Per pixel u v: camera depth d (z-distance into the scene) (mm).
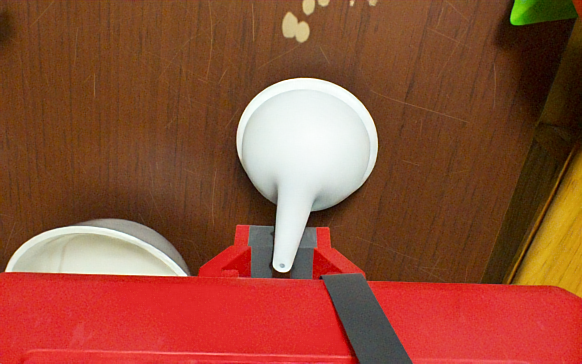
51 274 228
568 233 397
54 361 196
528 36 321
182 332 205
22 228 411
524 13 293
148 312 212
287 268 249
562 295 225
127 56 348
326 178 298
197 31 337
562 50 323
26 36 349
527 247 406
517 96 336
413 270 396
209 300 218
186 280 227
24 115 372
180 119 363
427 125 349
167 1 331
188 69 348
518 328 211
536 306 221
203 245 403
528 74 330
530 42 322
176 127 365
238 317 211
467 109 342
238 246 260
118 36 343
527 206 1222
